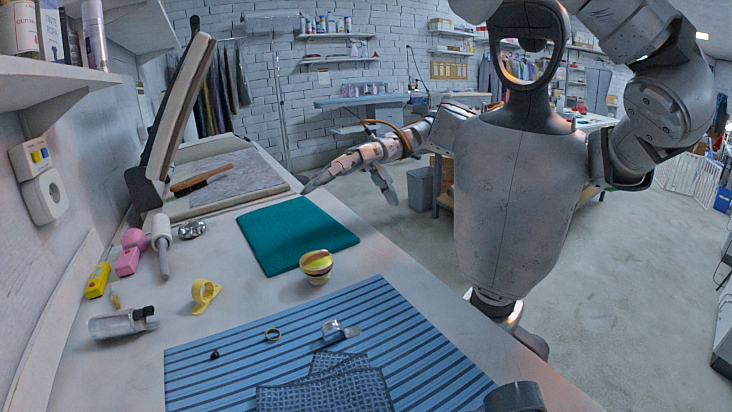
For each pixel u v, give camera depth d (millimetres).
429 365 301
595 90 2521
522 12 275
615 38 138
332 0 3071
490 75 4361
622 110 5145
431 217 2494
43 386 214
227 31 2685
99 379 262
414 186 2515
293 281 452
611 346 1108
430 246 2104
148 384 270
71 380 249
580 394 231
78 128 532
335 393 266
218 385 281
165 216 594
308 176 3625
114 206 717
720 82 3806
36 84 195
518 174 362
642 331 1125
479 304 529
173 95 571
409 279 441
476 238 455
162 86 2068
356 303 402
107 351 304
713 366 749
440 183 2332
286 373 301
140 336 337
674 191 2671
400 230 2333
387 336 345
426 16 3744
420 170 2652
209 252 536
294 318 380
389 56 3753
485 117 407
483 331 336
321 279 434
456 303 386
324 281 440
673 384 798
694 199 2457
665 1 103
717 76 3857
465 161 425
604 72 2374
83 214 508
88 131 593
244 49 2863
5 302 208
